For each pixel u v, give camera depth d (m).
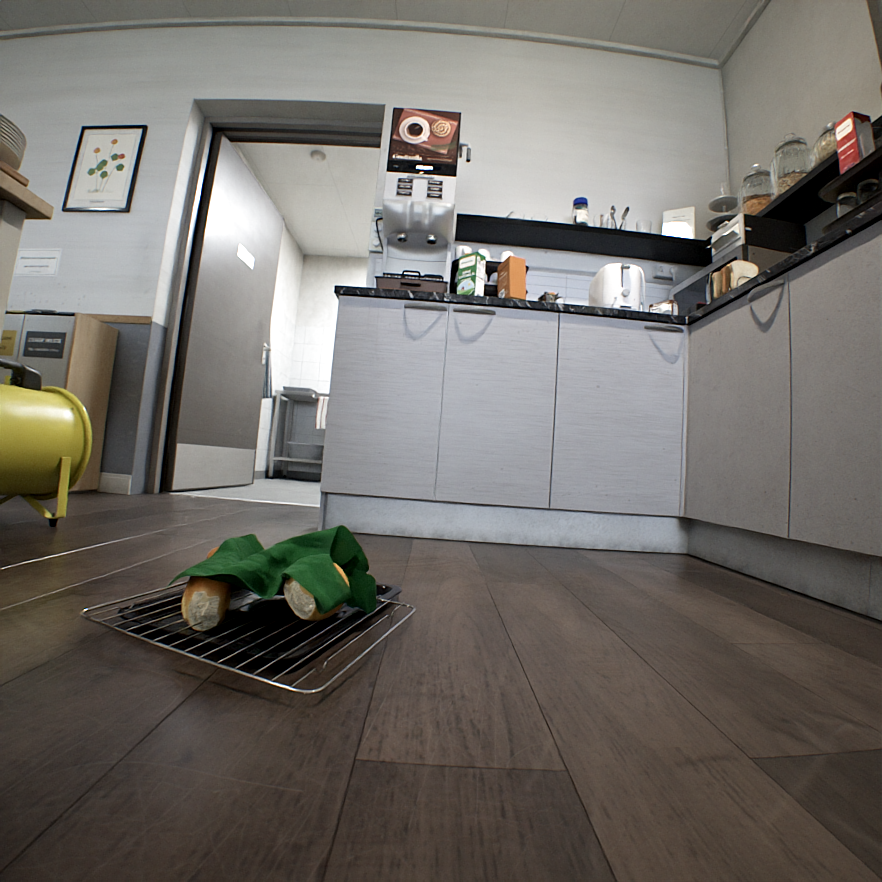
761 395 1.231
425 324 1.636
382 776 0.367
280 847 0.281
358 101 2.337
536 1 2.169
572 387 1.628
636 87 2.376
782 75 1.889
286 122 2.469
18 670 0.454
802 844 0.291
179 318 2.408
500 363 1.630
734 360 1.365
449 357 1.629
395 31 2.377
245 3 2.255
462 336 1.635
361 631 0.699
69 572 0.830
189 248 2.431
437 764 0.389
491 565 1.259
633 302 1.670
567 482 1.602
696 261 2.247
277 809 0.316
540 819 0.326
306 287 5.032
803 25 1.726
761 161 2.069
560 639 0.722
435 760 0.395
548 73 2.372
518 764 0.395
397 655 0.620
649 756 0.412
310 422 4.911
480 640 0.699
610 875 0.273
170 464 2.400
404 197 1.719
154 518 1.550
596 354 1.639
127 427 2.181
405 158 1.731
